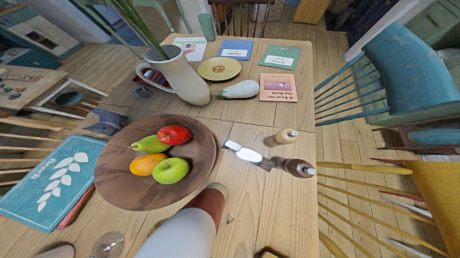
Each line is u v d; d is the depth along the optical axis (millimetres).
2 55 1380
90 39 1878
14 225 245
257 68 453
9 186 914
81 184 258
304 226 231
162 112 369
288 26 2010
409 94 252
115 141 240
